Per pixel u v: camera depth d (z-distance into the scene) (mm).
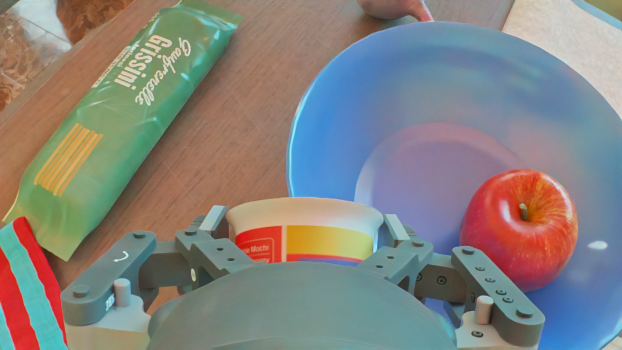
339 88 321
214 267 138
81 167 303
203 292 91
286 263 93
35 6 1433
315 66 401
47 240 300
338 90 320
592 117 318
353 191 334
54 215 301
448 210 339
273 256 178
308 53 407
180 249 169
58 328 279
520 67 340
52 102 371
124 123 321
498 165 359
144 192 339
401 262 146
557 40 421
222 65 396
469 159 360
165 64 346
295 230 179
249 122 371
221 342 68
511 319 121
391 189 344
